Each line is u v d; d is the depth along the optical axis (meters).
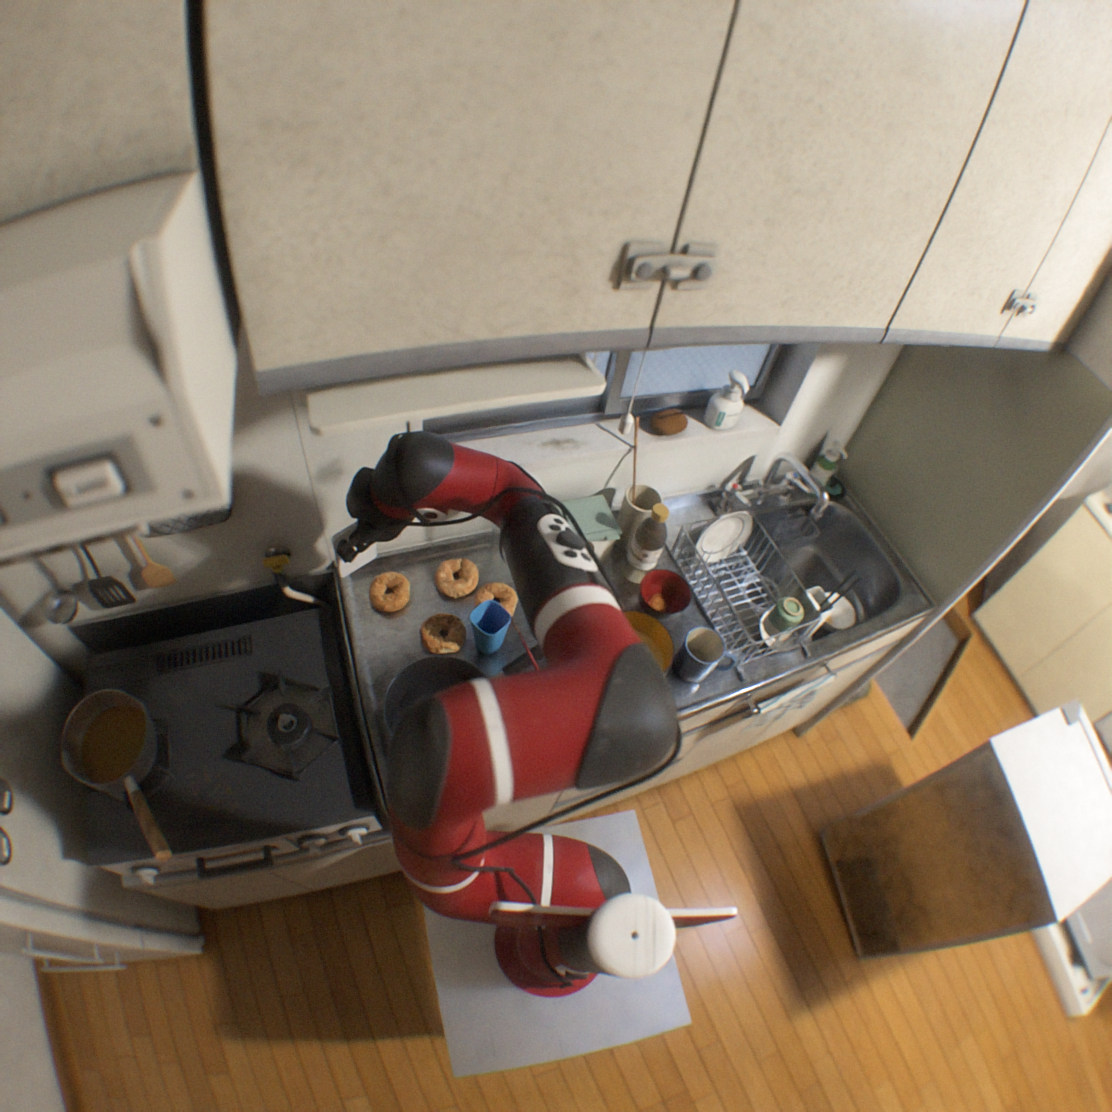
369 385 0.518
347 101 0.287
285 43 0.242
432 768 0.392
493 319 0.463
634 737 0.429
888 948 1.321
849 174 0.451
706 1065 1.228
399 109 0.304
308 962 1.283
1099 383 0.817
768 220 0.471
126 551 0.887
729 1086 1.184
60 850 0.765
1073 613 1.890
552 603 0.555
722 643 1.078
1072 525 1.852
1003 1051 1.177
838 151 0.427
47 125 0.204
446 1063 1.169
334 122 0.295
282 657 1.055
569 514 0.681
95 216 0.231
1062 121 0.437
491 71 0.304
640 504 1.287
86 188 0.249
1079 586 1.852
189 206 0.264
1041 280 0.679
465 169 0.354
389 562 1.179
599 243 0.440
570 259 0.443
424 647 1.077
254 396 0.784
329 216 0.344
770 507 1.467
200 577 1.015
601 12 0.289
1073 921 1.383
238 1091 0.978
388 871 1.375
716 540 1.279
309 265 0.365
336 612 1.252
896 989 1.380
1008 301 0.689
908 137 0.429
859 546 1.508
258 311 0.375
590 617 0.525
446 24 0.269
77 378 0.224
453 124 0.325
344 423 0.479
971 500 1.179
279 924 1.334
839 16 0.317
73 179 0.240
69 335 0.210
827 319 0.602
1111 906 1.237
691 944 1.473
